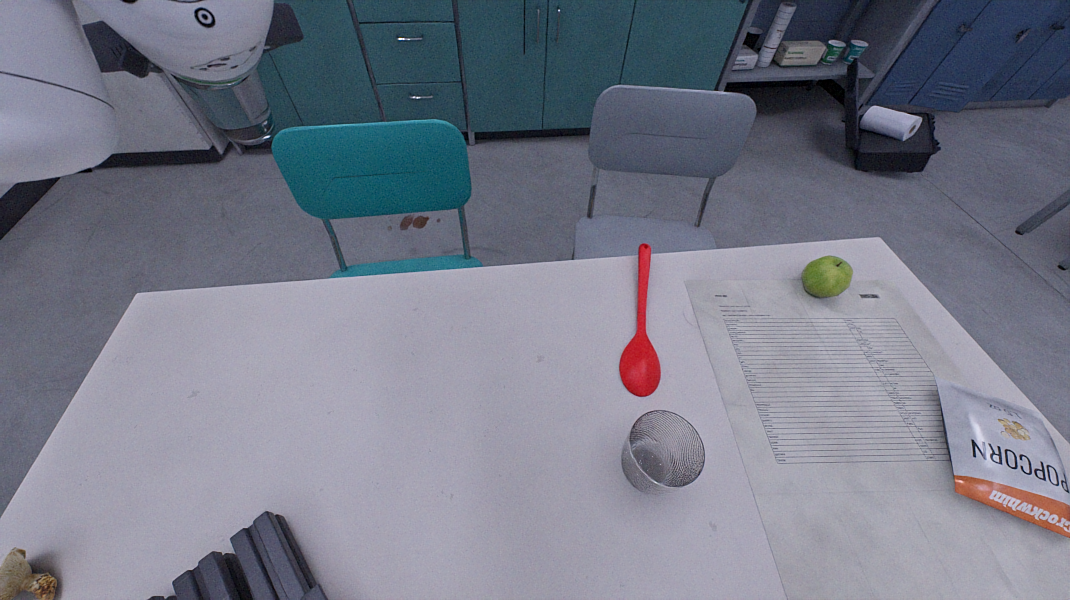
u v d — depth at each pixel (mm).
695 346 632
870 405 580
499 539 464
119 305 1518
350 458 513
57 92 157
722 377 600
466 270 714
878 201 2053
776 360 621
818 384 598
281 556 415
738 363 615
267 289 674
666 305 680
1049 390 1423
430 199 971
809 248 776
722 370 607
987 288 1711
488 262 1711
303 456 513
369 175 901
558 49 1885
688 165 1096
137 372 576
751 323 662
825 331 657
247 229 1786
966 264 1795
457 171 926
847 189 2107
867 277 734
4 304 1504
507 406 562
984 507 501
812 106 2649
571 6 1751
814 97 2727
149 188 1934
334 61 1804
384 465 510
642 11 1802
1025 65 2426
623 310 671
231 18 173
